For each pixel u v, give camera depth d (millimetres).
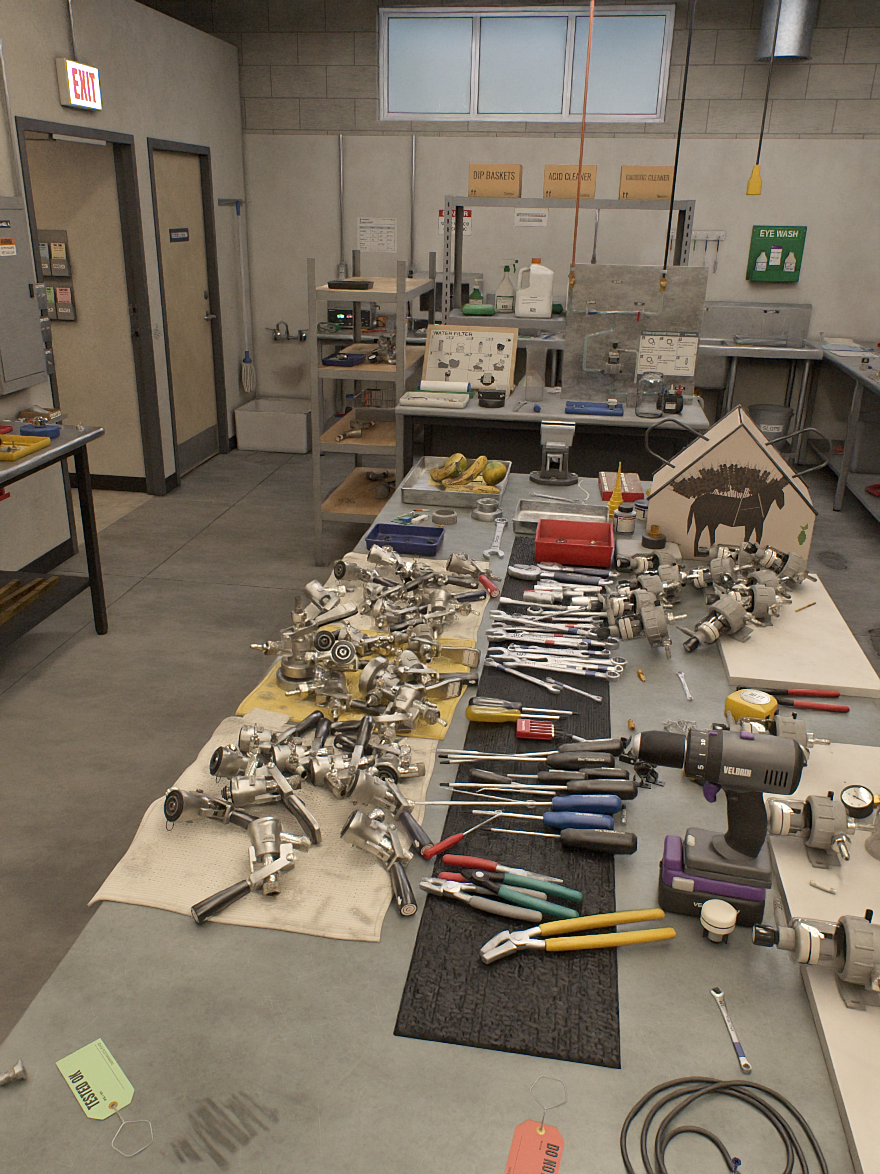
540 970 1124
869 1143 911
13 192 4286
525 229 6868
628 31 6430
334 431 4923
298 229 7121
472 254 6988
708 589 2220
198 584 4683
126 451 6045
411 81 6748
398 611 2016
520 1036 1033
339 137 6822
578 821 1353
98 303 5722
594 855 1322
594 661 1862
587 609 2100
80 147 5407
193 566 4911
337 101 6763
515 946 1137
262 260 7247
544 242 6880
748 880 1181
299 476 6561
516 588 2235
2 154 4189
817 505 6147
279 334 7424
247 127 6922
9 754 3229
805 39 5771
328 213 7045
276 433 7124
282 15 6621
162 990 1090
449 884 1235
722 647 1927
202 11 6693
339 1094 968
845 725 1682
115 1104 952
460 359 4764
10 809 2941
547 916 1207
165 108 5702
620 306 4403
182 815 1311
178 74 5842
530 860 1308
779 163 6463
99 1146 912
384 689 1678
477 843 1344
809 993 1095
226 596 4548
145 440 5949
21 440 3549
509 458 5001
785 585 2229
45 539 4753
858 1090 964
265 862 1244
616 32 6443
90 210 5527
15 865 2697
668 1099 967
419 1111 952
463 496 2830
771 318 6777
